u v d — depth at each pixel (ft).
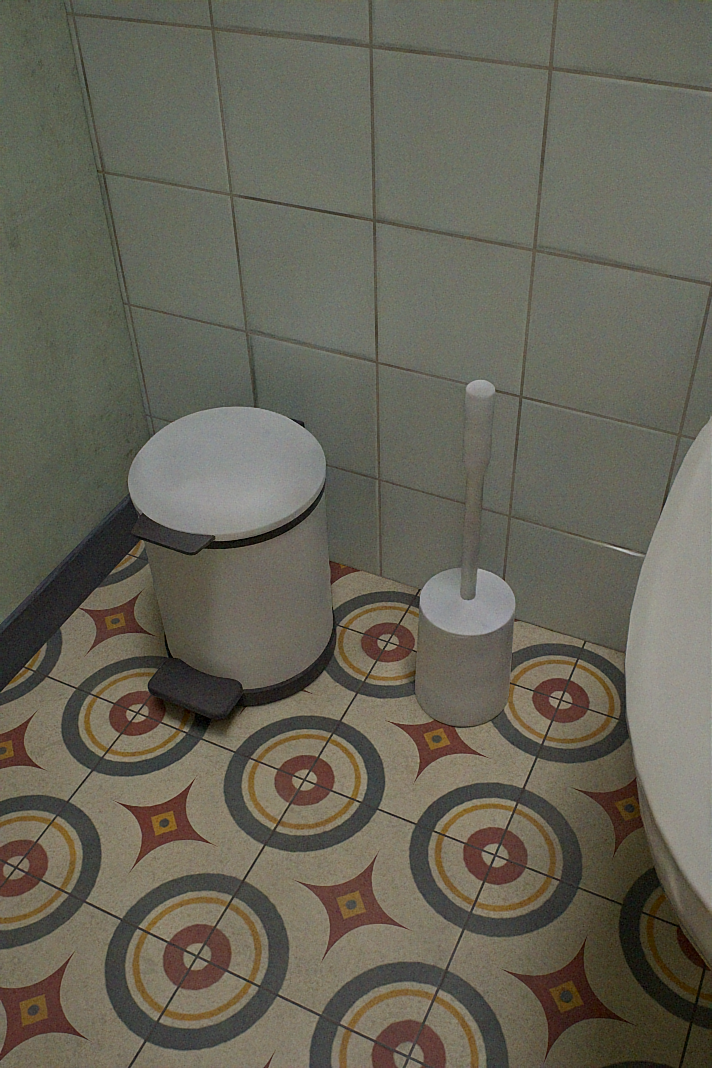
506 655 3.295
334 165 2.934
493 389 2.700
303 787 3.281
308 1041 2.686
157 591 3.377
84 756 3.392
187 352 3.676
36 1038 2.705
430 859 3.078
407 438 3.472
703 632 1.706
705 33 2.293
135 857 3.108
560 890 2.989
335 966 2.838
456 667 3.245
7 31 2.825
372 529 3.833
